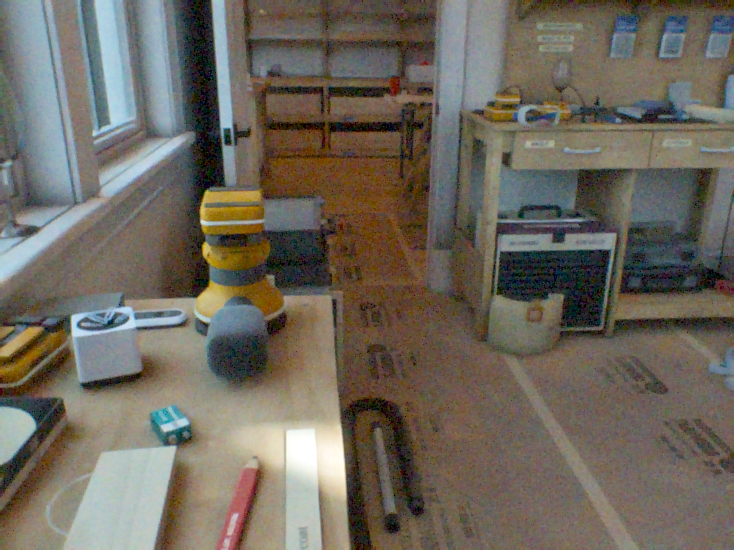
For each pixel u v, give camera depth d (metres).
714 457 2.007
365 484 1.864
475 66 2.942
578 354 2.658
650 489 1.859
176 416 0.629
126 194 1.318
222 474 0.573
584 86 2.885
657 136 2.499
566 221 2.788
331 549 0.490
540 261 2.727
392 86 5.630
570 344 2.746
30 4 1.051
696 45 2.867
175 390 0.710
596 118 2.521
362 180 5.986
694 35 2.852
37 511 0.528
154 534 0.477
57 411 0.624
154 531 0.480
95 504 0.508
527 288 2.761
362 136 7.093
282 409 0.675
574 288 2.780
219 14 1.944
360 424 2.155
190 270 2.217
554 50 2.821
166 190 1.888
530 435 2.105
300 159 7.027
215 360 0.698
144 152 1.712
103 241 1.291
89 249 1.210
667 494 1.839
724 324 2.961
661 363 2.592
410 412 2.228
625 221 2.631
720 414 2.240
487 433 2.113
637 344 2.753
